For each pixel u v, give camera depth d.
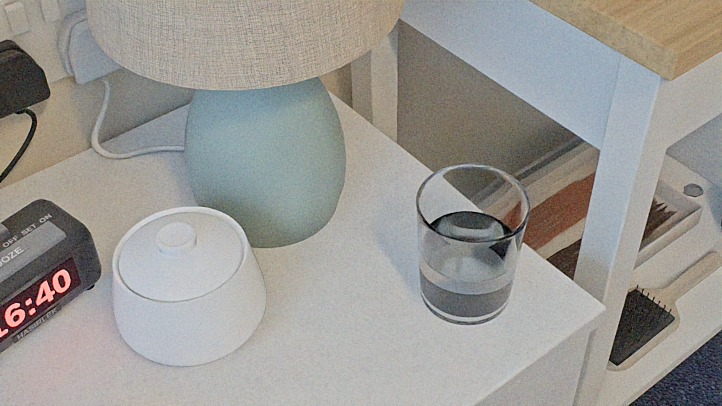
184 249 0.592
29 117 0.774
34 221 0.655
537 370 0.650
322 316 0.666
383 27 0.580
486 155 1.263
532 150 1.335
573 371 0.715
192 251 0.600
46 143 0.799
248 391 0.621
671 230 1.143
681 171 1.264
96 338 0.655
